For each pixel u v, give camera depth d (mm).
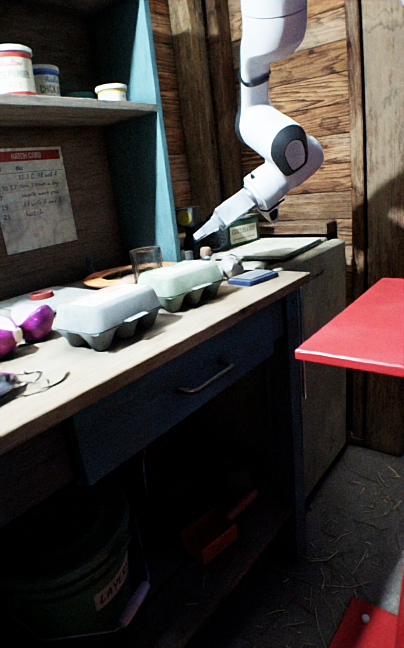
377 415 1570
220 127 1600
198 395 715
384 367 410
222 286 924
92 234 1216
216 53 1509
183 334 659
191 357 689
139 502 1140
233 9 1504
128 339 666
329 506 1383
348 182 1461
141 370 580
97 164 1200
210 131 1596
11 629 863
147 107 1033
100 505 828
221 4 1480
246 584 1143
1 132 977
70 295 931
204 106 1552
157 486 1244
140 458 1293
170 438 1536
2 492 476
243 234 1444
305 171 937
